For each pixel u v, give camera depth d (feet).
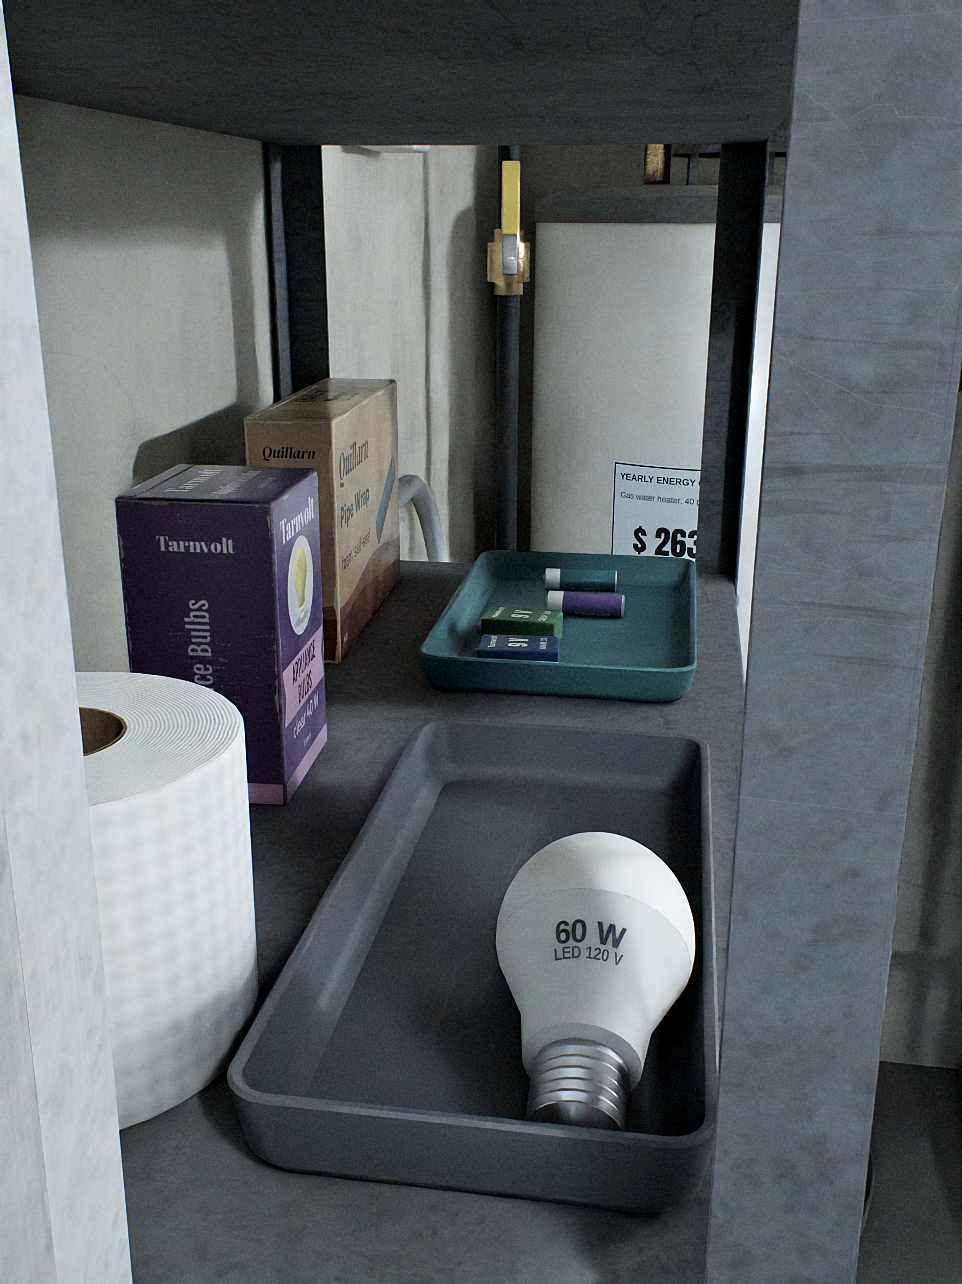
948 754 7.102
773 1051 0.824
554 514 5.429
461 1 0.978
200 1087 1.228
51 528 0.684
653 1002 1.187
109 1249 0.813
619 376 4.972
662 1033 1.304
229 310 2.688
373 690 2.287
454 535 5.526
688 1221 1.080
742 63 1.359
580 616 2.677
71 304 2.005
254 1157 1.150
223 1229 1.070
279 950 1.472
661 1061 1.261
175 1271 1.029
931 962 7.504
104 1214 0.802
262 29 1.131
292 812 1.814
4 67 0.619
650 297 4.814
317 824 1.778
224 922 1.220
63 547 2.018
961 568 6.778
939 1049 7.670
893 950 7.518
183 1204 1.097
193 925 1.178
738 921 0.799
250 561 1.720
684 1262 1.039
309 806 1.833
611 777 1.873
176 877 1.149
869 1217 6.552
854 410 0.694
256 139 2.698
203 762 1.166
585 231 4.940
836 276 0.675
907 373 0.684
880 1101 7.401
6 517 0.639
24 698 0.666
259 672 1.769
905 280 0.670
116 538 2.205
